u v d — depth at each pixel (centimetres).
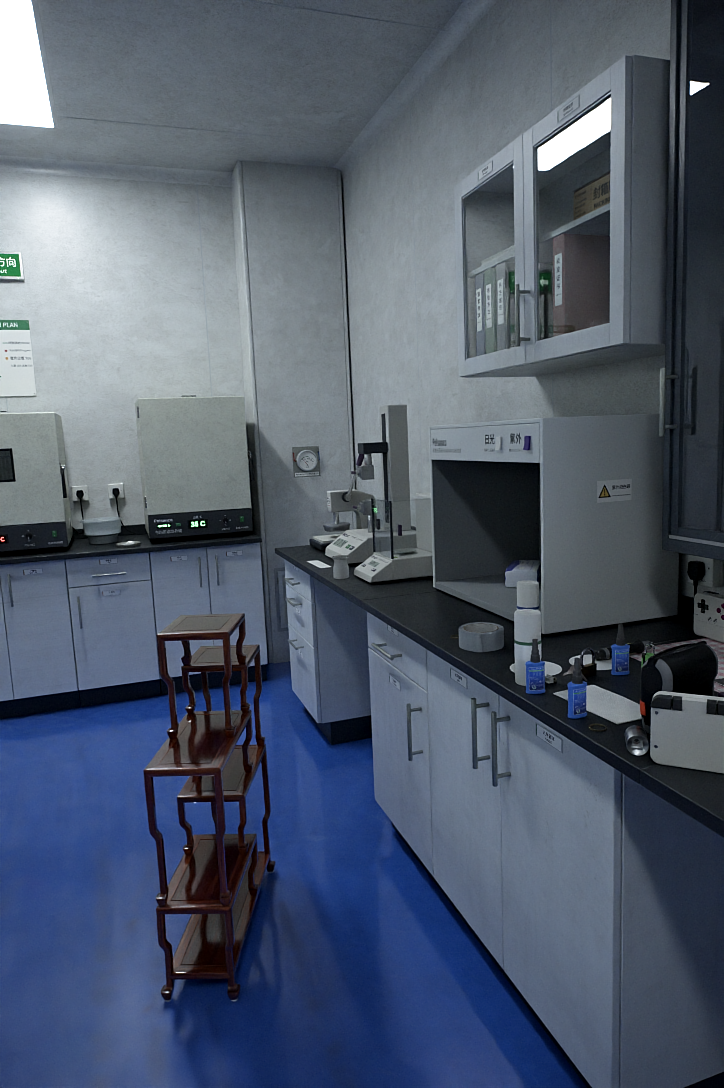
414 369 359.0
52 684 381.4
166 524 395.3
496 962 188.8
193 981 188.4
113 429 433.6
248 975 189.7
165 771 173.1
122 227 421.8
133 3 263.8
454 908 212.1
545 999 154.3
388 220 373.9
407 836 227.2
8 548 369.5
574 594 186.1
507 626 197.0
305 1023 173.3
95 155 398.4
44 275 411.7
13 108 338.1
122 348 429.7
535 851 152.9
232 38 289.3
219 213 438.1
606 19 208.5
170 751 183.2
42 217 407.9
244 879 219.4
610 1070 133.9
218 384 450.1
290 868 236.5
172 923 211.7
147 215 425.3
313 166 427.3
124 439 436.2
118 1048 168.4
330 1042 167.5
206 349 445.3
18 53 291.7
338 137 388.5
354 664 329.3
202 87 327.9
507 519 252.8
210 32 284.4
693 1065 140.1
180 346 440.1
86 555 374.8
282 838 254.6
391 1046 165.7
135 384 434.5
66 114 348.4
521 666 150.1
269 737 342.2
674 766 111.9
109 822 270.6
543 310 227.1
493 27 264.9
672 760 111.8
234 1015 176.7
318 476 451.2
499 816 167.1
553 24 231.7
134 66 307.3
